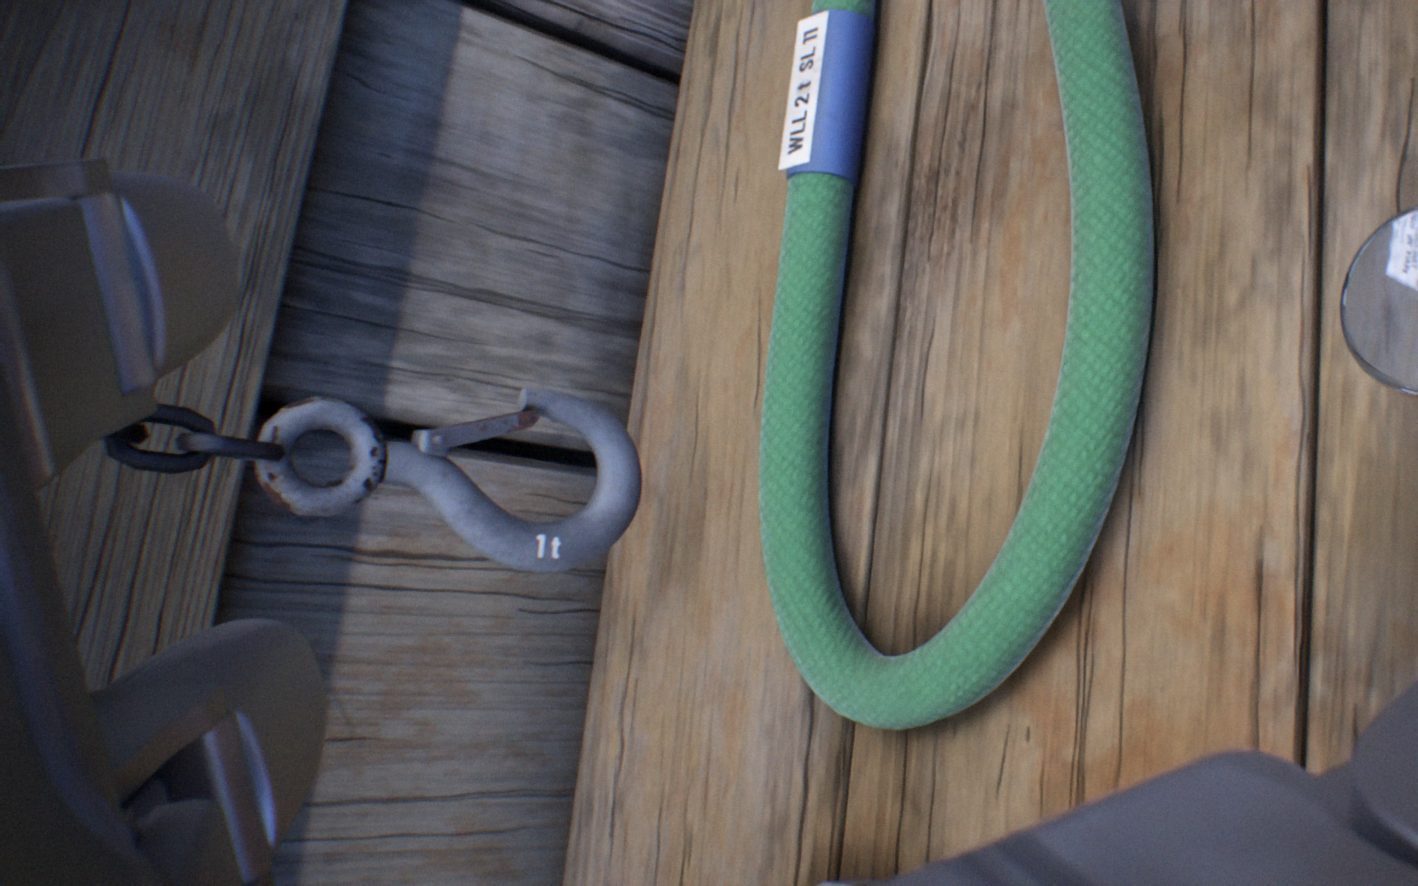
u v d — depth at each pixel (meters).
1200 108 0.361
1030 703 0.352
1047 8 0.385
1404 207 0.312
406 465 0.392
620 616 0.494
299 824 0.436
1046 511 0.337
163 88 0.400
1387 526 0.296
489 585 0.496
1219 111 0.357
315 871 0.438
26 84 0.373
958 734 0.367
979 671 0.345
